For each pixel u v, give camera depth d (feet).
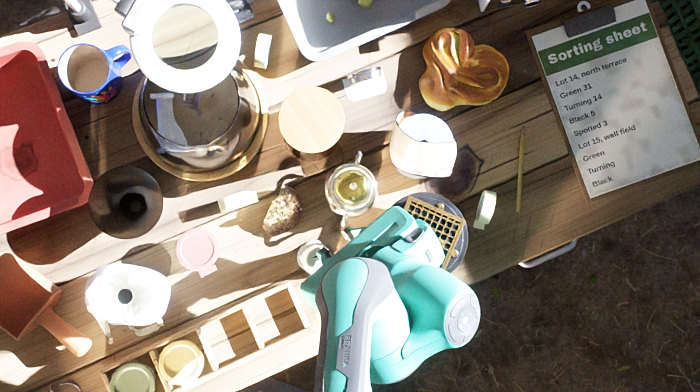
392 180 5.427
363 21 5.468
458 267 5.414
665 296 8.359
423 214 5.158
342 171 5.100
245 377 5.293
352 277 3.906
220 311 5.310
